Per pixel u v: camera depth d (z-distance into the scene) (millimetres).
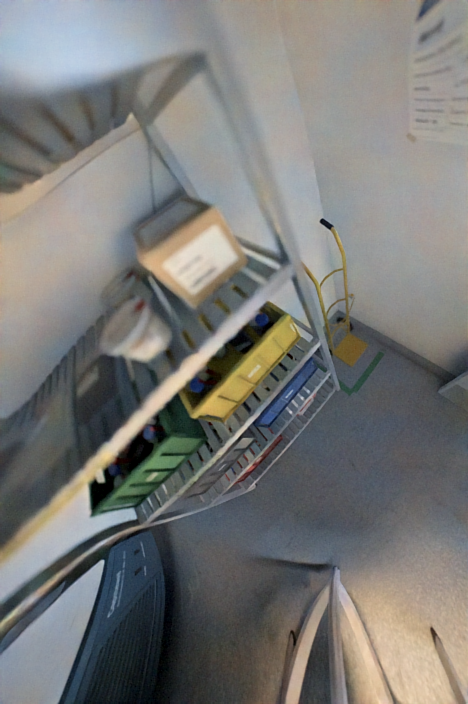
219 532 1084
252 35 394
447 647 620
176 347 339
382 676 585
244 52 411
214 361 743
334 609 582
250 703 686
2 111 135
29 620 670
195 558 977
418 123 440
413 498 935
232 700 701
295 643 694
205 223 316
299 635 657
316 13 357
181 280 337
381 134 541
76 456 258
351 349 1638
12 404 397
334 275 1410
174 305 415
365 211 828
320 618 647
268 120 590
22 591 288
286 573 839
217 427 600
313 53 437
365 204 800
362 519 954
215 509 1195
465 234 582
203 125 477
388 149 565
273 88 534
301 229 970
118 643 726
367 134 572
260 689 687
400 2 287
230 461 812
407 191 631
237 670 718
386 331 1454
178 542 1064
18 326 357
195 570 930
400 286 1011
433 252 729
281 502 1141
